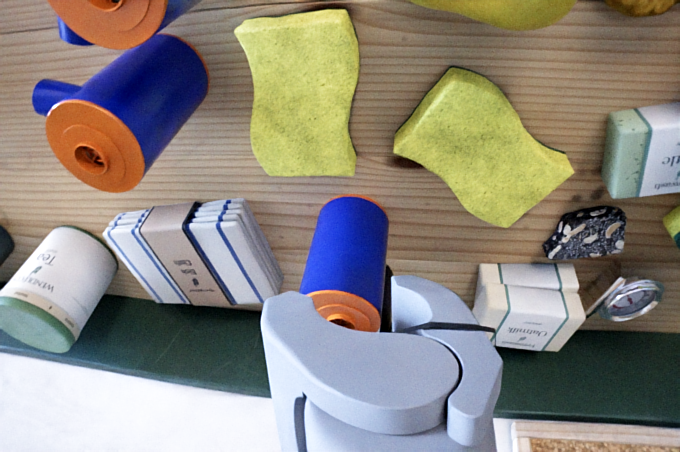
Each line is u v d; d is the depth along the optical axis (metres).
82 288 0.392
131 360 0.428
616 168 0.255
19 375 0.438
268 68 0.244
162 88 0.231
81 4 0.158
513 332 0.340
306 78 0.245
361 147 0.305
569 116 0.263
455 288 0.395
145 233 0.353
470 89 0.235
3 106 0.324
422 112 0.257
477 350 0.141
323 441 0.122
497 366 0.131
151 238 0.357
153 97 0.223
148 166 0.224
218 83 0.285
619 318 0.351
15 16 0.268
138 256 0.380
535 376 0.380
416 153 0.270
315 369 0.138
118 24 0.162
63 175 0.370
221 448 0.370
